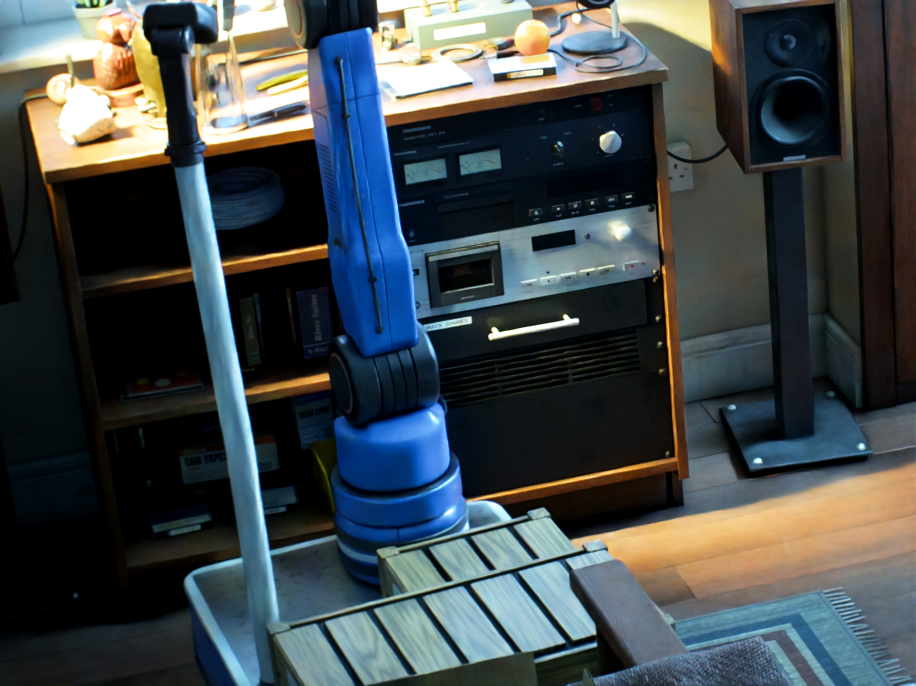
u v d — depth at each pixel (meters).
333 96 3.728
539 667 3.394
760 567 4.520
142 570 4.435
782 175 4.724
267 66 4.548
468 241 4.408
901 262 4.962
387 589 3.818
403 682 2.199
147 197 4.614
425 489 3.916
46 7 4.707
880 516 4.660
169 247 4.379
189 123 3.452
